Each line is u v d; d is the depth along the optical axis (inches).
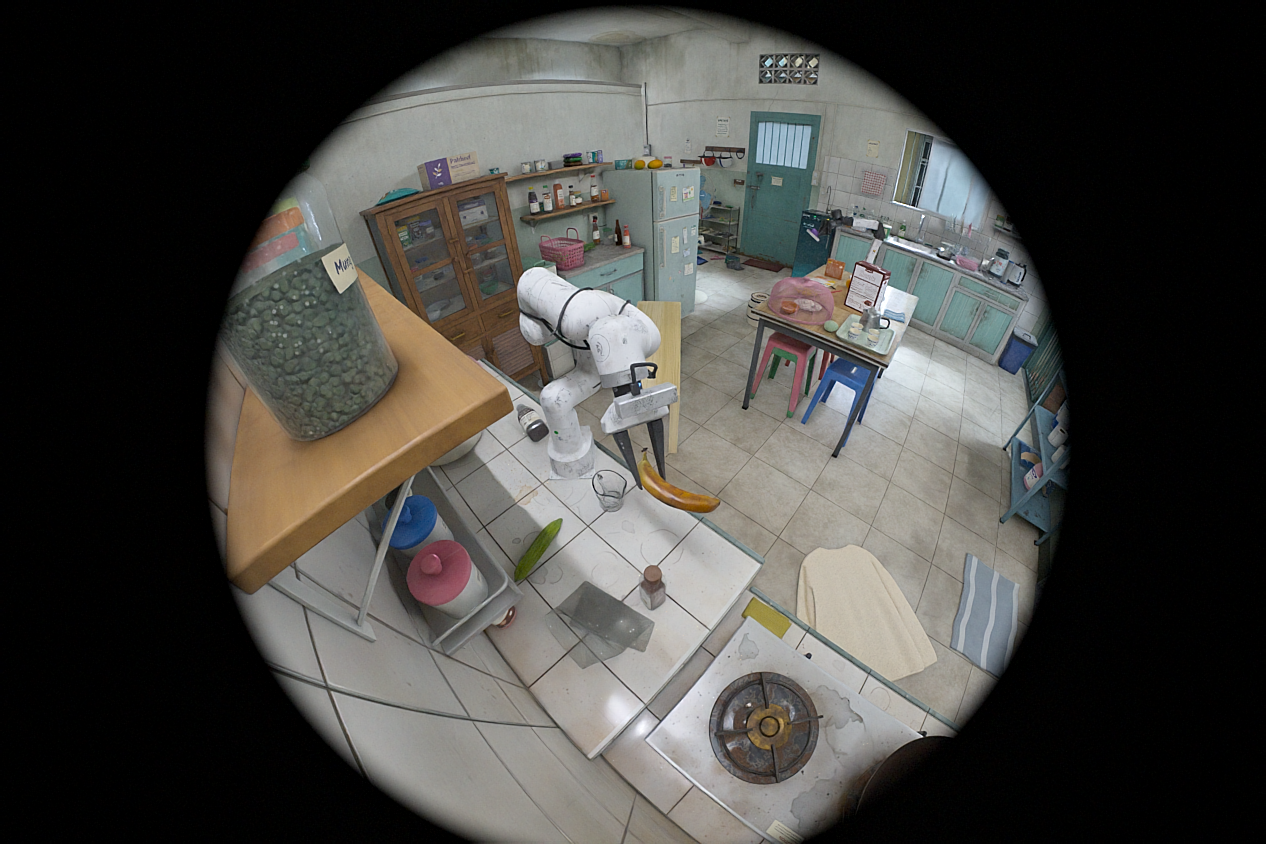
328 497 5.56
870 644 49.25
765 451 83.03
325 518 5.58
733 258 177.83
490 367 55.93
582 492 37.13
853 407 75.84
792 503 72.05
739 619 32.59
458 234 63.55
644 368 21.21
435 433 6.85
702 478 78.25
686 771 20.59
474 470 39.83
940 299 114.18
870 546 63.05
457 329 74.68
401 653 10.09
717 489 75.90
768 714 22.28
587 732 21.26
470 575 14.80
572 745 20.25
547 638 26.47
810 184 142.50
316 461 6.27
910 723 22.73
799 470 78.30
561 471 37.58
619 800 16.37
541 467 39.83
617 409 19.10
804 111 120.97
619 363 20.30
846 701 22.86
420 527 15.94
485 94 61.38
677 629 26.74
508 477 38.95
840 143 120.42
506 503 36.39
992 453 77.32
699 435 87.86
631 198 95.72
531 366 96.44
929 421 87.86
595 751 20.27
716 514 71.41
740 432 88.00
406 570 17.40
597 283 98.04
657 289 110.90
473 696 13.08
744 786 19.35
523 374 95.73
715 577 29.79
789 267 178.10
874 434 85.26
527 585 29.85
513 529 34.09
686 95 151.08
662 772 23.10
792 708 23.18
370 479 6.09
